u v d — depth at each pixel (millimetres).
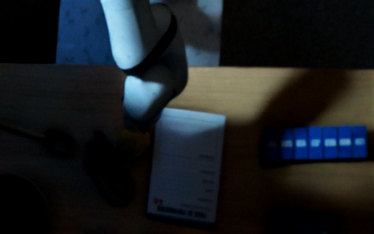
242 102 1482
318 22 2274
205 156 1485
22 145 1593
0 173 1603
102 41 1662
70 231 1559
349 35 2249
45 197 1575
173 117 1505
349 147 1401
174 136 1503
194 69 1509
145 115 1274
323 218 1430
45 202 1454
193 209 1487
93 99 1559
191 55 1611
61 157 1571
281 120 1462
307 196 1442
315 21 2277
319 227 1431
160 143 1509
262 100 1473
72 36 1679
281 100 1463
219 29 1598
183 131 1499
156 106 1254
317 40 2273
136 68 1208
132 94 1256
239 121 1482
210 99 1499
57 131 1566
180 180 1496
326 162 1436
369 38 2233
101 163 1433
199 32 1609
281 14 2304
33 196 1570
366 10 2239
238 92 1485
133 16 1152
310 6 2283
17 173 1593
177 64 1243
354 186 1420
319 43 2271
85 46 1671
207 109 1499
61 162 1570
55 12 2488
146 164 1525
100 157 1451
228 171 1483
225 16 2348
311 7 2282
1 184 1549
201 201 1483
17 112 1599
